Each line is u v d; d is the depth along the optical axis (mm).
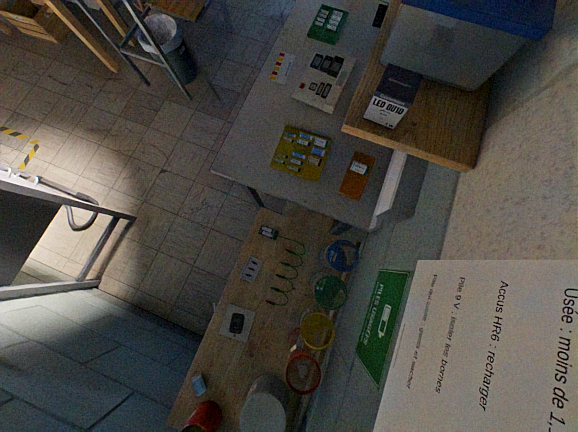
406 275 408
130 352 1046
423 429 248
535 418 160
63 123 1839
